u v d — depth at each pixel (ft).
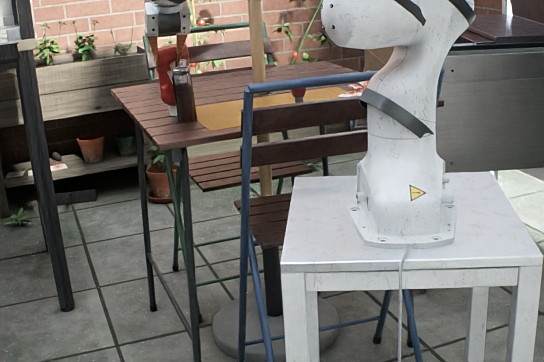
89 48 10.723
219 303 7.595
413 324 5.532
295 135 11.716
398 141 3.613
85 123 11.633
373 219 3.606
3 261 8.944
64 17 11.018
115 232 9.656
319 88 6.245
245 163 4.736
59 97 10.207
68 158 11.404
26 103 6.815
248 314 6.957
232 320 6.914
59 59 11.083
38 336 7.113
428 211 3.479
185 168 5.140
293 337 3.533
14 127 11.236
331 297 7.563
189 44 11.863
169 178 7.271
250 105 4.427
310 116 4.684
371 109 3.670
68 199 10.367
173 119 5.505
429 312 7.108
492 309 7.055
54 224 7.269
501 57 6.587
